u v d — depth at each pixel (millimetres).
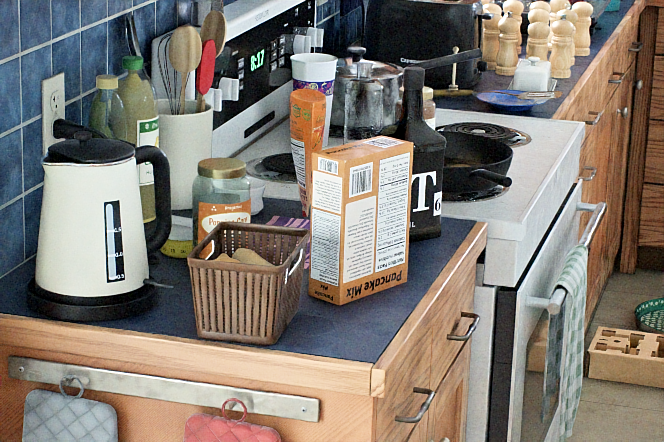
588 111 4113
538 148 3252
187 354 2209
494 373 2864
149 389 2235
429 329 2389
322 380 2165
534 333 3026
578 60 4097
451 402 2765
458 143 3087
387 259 2418
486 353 2842
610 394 4463
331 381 2162
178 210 2779
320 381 2166
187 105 2842
